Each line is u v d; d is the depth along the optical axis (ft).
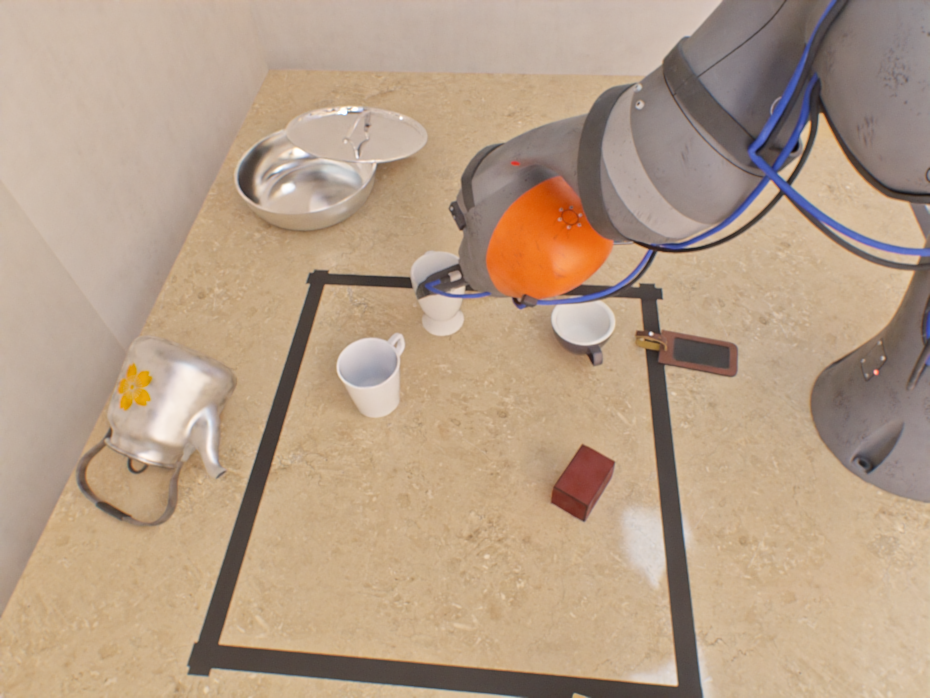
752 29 1.544
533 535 2.900
